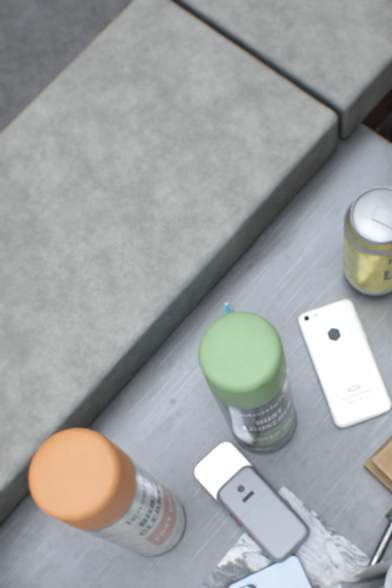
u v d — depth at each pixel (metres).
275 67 0.833
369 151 0.856
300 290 0.818
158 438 0.786
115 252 0.777
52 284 0.773
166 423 0.789
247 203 0.782
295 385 0.791
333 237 0.831
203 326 0.815
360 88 0.809
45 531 0.769
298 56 0.823
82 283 0.771
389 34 0.823
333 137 0.824
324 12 0.836
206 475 0.760
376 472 0.751
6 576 0.760
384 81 0.839
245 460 0.762
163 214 0.785
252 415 0.637
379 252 0.711
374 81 0.818
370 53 0.818
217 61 0.829
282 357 0.587
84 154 0.810
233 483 0.745
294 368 0.795
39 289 0.772
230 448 0.766
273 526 0.733
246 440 0.727
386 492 0.756
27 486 0.762
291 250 0.831
